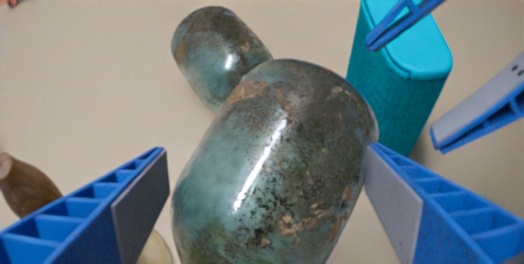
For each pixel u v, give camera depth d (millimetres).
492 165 301
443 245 77
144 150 326
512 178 291
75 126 343
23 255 71
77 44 409
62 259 67
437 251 80
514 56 379
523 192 281
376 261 264
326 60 377
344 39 394
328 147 137
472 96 125
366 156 149
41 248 70
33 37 424
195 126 338
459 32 400
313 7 425
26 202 145
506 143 313
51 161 322
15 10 466
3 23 451
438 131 124
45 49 409
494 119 112
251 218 125
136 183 113
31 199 146
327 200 134
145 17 427
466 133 117
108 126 342
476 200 87
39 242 71
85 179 311
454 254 71
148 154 142
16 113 356
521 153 305
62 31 425
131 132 337
